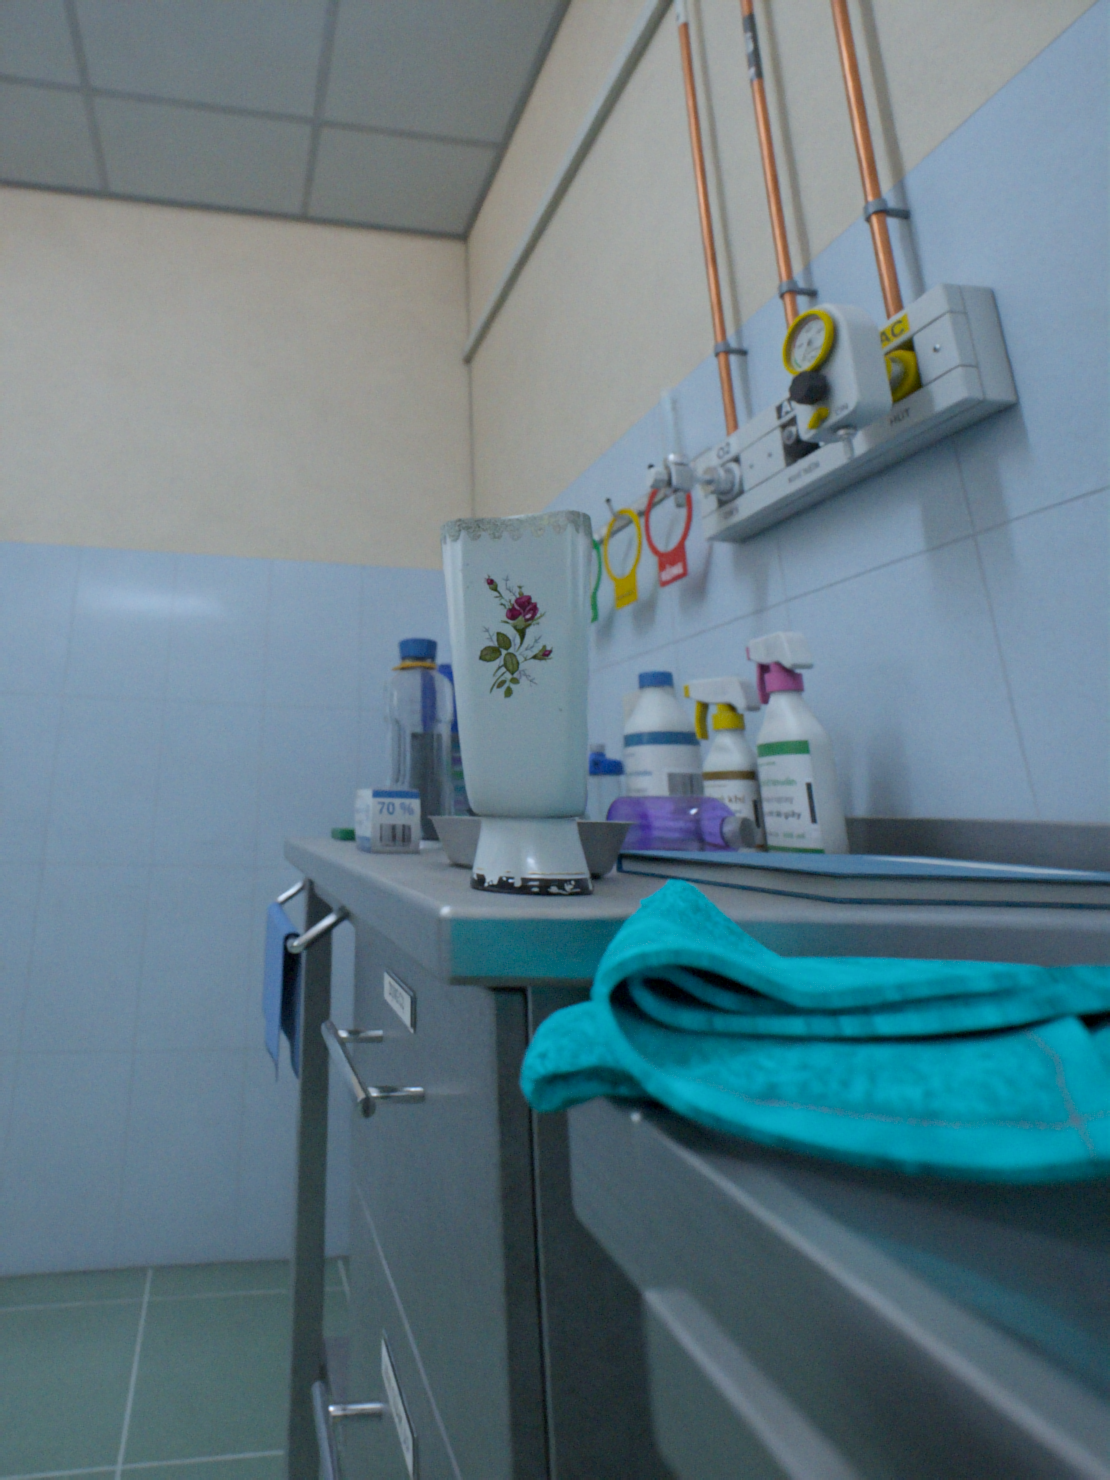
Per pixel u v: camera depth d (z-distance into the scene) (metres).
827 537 0.905
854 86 0.862
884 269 0.798
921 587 0.778
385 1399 0.526
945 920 0.395
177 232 2.418
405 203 2.414
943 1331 0.139
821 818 0.735
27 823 1.898
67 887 1.872
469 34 1.887
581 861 0.438
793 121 1.016
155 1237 1.708
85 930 1.851
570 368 1.665
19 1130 1.727
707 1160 0.199
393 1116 0.549
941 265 0.782
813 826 0.735
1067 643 0.643
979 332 0.710
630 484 1.373
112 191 2.397
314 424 2.300
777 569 0.985
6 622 2.023
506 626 0.458
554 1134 0.362
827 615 0.897
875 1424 0.145
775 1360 0.169
